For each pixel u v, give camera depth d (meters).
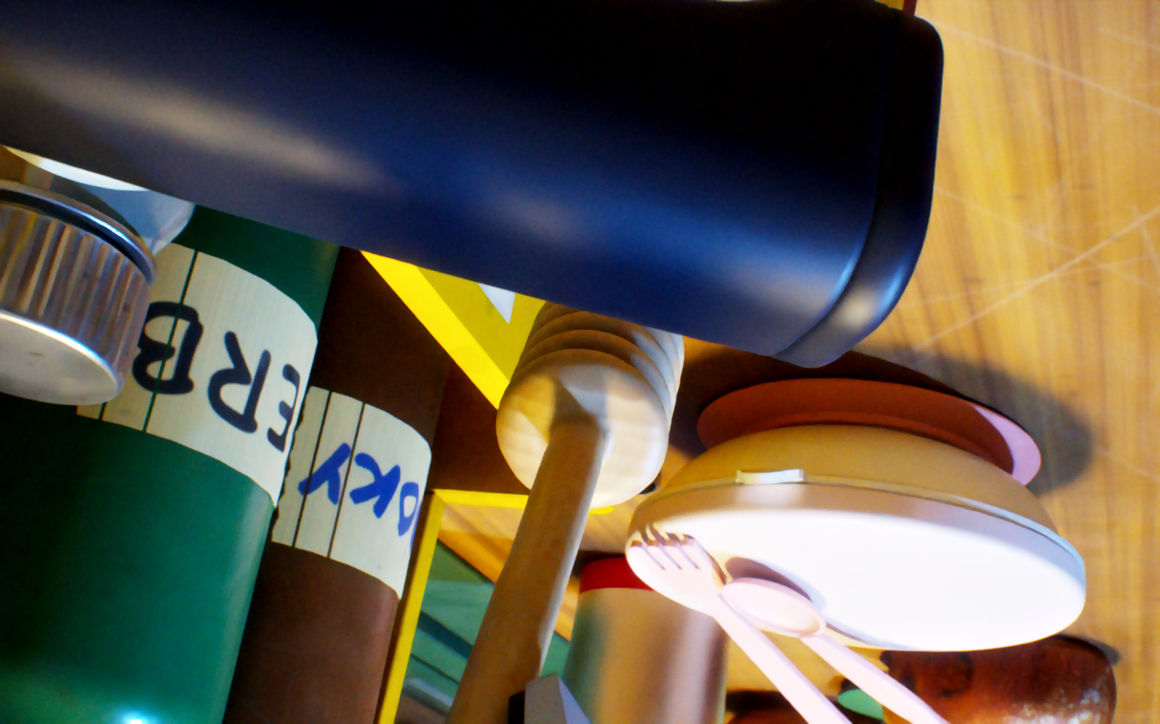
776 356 0.130
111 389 0.220
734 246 0.115
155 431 0.261
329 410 0.329
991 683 0.616
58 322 0.204
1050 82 0.281
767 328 0.123
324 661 0.314
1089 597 0.575
